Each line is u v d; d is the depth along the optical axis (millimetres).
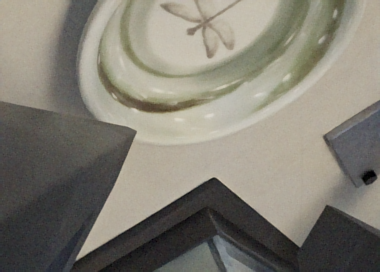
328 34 202
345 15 194
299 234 400
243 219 328
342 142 303
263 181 314
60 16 174
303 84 213
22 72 186
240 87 217
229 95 217
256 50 209
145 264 299
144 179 266
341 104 282
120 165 84
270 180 316
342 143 304
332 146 303
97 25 152
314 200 363
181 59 198
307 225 392
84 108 212
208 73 209
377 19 238
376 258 73
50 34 178
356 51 251
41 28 175
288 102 217
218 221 298
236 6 188
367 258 75
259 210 342
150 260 299
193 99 212
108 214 278
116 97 188
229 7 187
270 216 355
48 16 173
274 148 290
